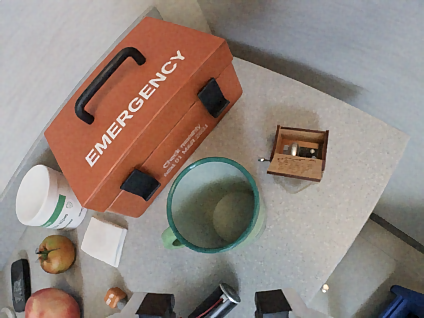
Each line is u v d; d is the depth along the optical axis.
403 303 0.684
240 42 0.552
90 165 0.274
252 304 0.257
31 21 0.294
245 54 0.587
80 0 0.332
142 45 0.331
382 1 0.236
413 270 0.815
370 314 0.818
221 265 0.288
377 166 0.263
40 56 0.334
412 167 0.469
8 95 0.324
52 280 0.373
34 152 0.393
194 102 0.300
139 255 0.332
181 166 0.359
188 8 0.501
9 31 0.277
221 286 0.253
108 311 0.314
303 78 0.511
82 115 0.286
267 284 0.261
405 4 0.216
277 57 0.508
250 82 0.378
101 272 0.343
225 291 0.248
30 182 0.352
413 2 0.206
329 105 0.315
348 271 0.924
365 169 0.268
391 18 0.247
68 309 0.289
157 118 0.269
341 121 0.301
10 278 0.417
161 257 0.320
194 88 0.285
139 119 0.271
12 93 0.328
